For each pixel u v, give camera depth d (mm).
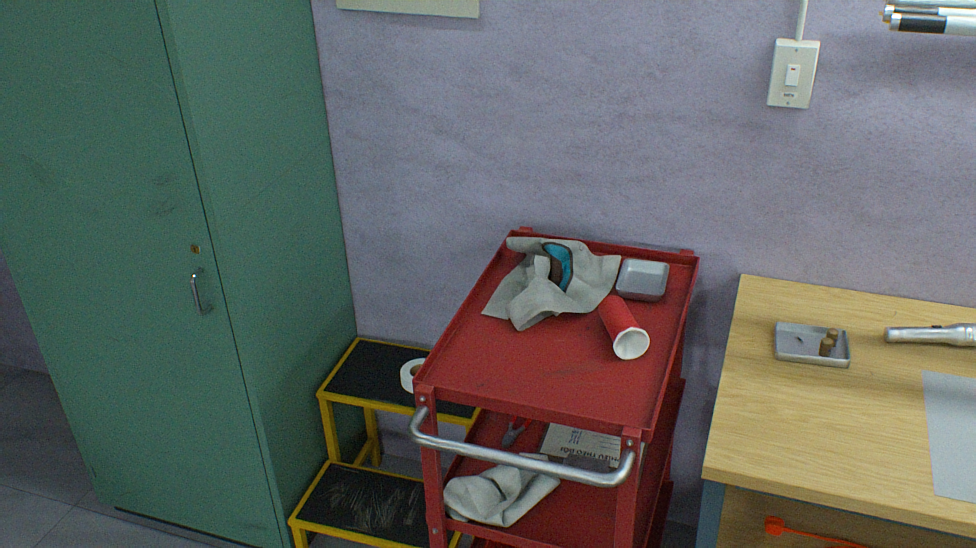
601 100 1767
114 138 1641
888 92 1575
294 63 1840
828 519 2000
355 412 2402
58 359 2073
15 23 1575
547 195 1924
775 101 1617
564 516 1704
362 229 2151
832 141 1654
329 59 1930
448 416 2030
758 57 1619
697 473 2200
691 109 1714
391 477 2166
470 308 1738
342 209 2139
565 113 1808
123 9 1479
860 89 1589
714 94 1683
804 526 1985
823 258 1784
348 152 2044
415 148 1976
